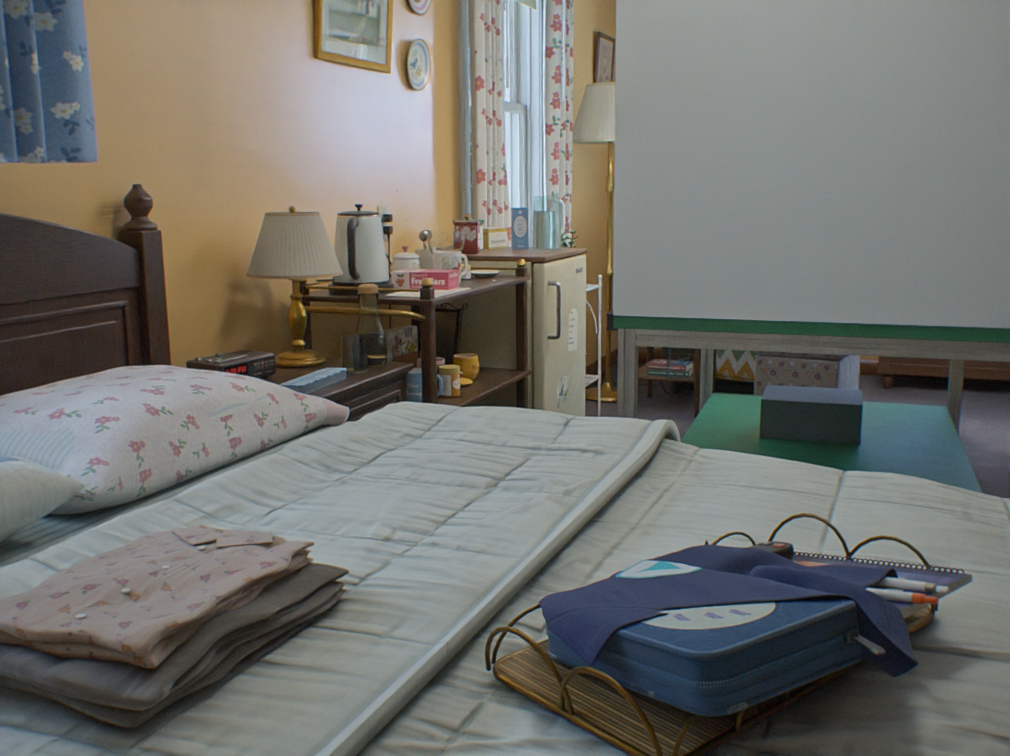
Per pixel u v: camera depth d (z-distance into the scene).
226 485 1.405
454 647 0.964
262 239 2.493
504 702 0.912
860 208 2.278
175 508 1.314
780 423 3.327
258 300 2.692
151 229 2.185
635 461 1.555
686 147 2.379
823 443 3.274
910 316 2.285
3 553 1.338
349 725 0.805
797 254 2.340
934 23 2.163
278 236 2.467
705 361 4.028
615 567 1.211
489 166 3.813
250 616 0.921
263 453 1.828
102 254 2.078
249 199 2.628
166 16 2.298
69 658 0.857
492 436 1.732
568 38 4.568
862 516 1.389
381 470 1.531
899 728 0.843
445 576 1.109
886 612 0.906
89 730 0.812
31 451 1.503
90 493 1.409
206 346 2.502
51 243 1.952
